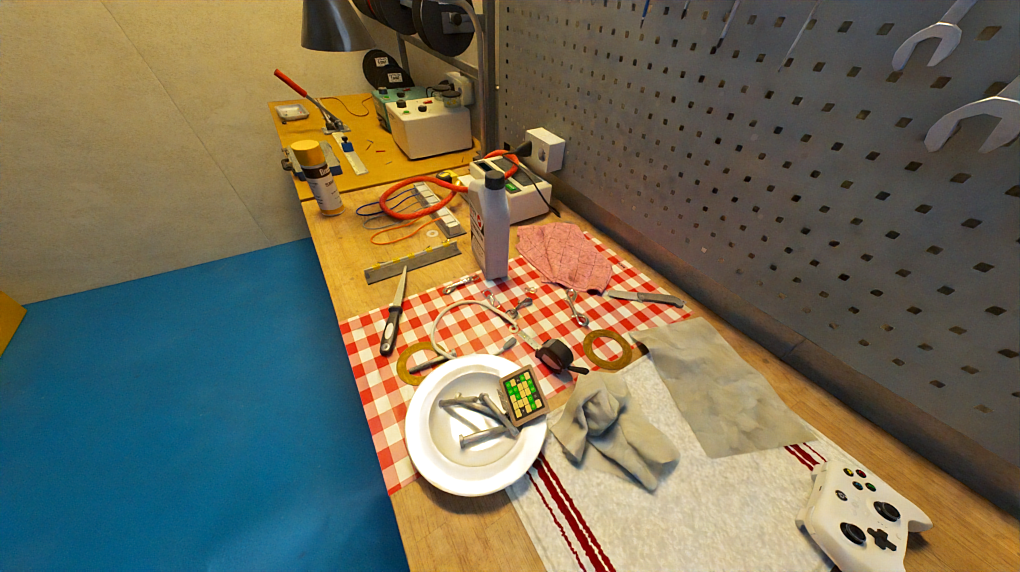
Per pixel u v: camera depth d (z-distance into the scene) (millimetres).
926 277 433
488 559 426
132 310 1859
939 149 378
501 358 594
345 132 1445
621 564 425
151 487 1267
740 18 493
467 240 910
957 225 400
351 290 760
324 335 1761
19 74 1428
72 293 1932
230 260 2174
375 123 1536
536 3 815
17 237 1702
